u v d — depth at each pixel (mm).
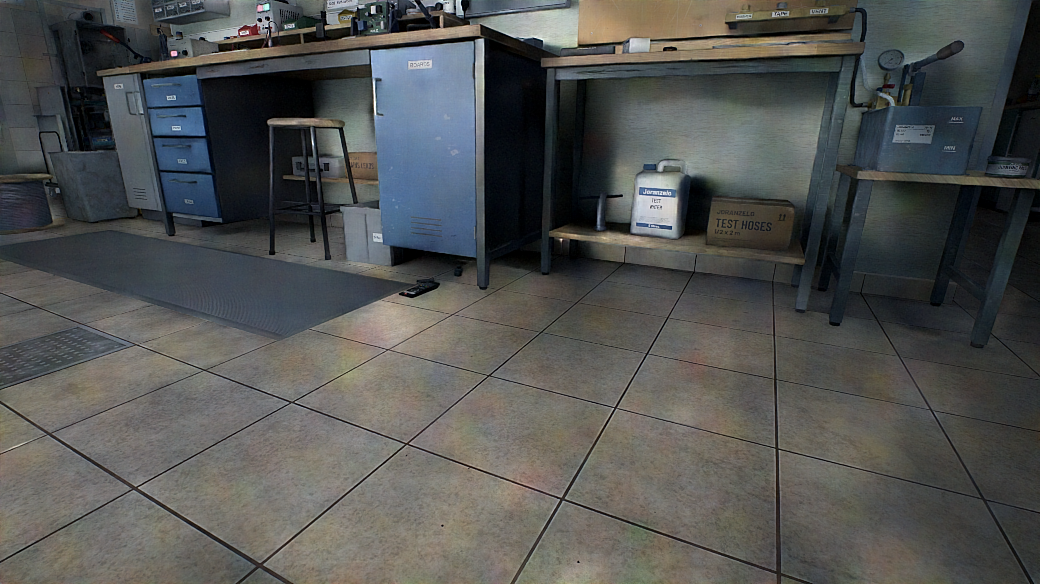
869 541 662
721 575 610
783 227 1580
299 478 775
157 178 2507
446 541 659
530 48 1773
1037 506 722
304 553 634
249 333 1340
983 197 4292
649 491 759
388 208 1857
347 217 2066
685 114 1901
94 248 2293
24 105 4208
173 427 902
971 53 1476
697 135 1902
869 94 1622
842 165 1624
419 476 786
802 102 1716
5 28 4011
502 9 2080
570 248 2214
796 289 1814
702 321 1478
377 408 981
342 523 686
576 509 720
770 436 903
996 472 801
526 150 1959
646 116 1969
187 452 832
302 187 2773
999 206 4011
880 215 1698
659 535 673
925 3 1494
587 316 1508
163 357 1185
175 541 646
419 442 874
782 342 1330
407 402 1005
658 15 1821
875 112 1420
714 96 1838
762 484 775
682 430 920
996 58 1452
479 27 1464
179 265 2009
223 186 2357
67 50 4241
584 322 1458
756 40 1711
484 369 1154
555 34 2046
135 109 2695
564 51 1701
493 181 1757
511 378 1113
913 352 1274
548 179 1836
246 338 1306
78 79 4276
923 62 1336
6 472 766
